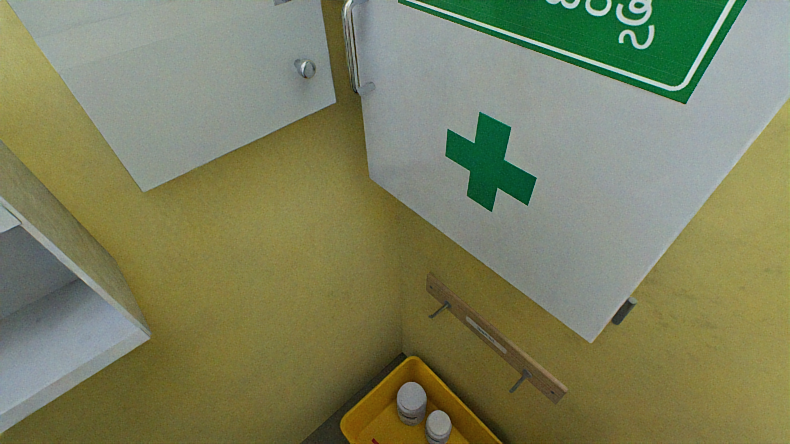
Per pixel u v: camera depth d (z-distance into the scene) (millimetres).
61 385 399
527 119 326
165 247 570
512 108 332
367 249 959
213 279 668
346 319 1086
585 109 283
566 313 419
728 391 505
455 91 373
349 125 688
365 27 425
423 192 512
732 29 201
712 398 530
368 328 1221
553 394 821
